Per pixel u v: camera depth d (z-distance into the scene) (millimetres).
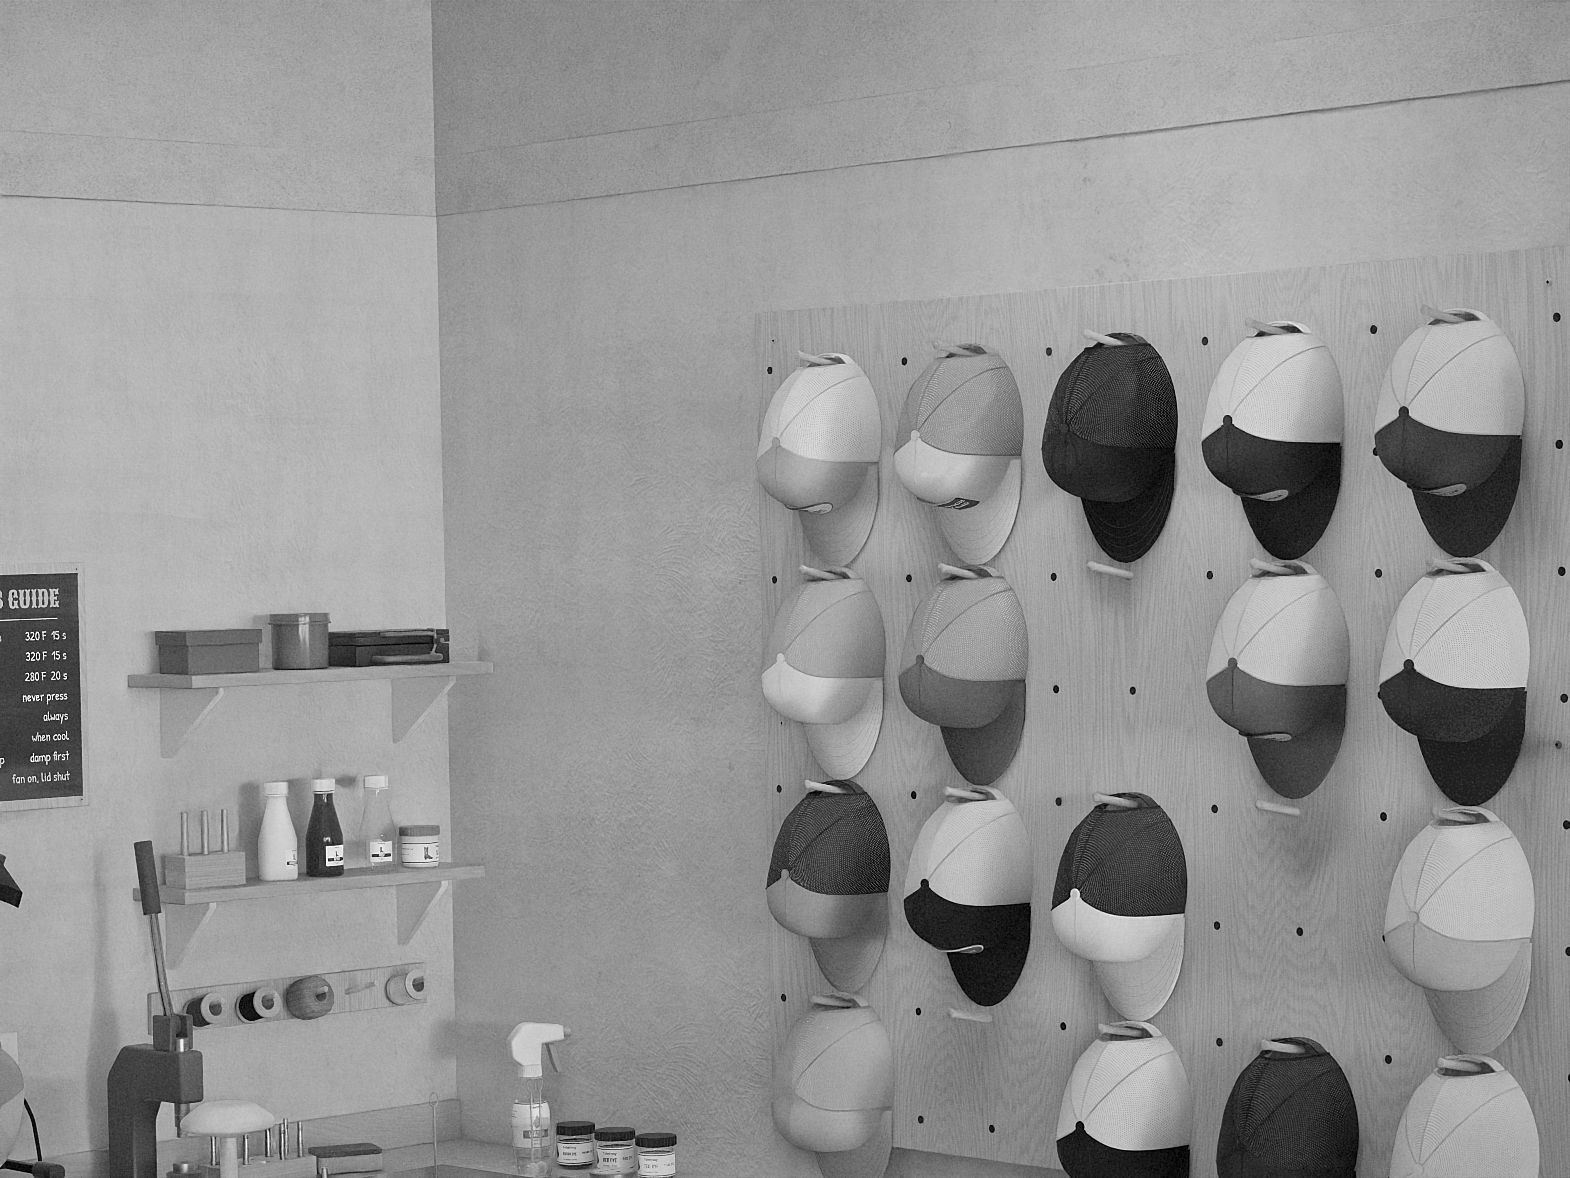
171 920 5602
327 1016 5808
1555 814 4464
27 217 5467
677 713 5582
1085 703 4985
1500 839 4490
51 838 5488
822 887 5204
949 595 5054
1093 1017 4989
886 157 5240
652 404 5604
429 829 5800
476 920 5925
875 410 5242
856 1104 5217
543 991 5814
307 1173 5586
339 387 5829
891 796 5244
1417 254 4611
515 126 5805
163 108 5618
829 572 5316
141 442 5593
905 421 5058
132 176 5578
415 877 5755
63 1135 5498
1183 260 4873
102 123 5548
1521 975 4491
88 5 5533
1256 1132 4657
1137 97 4914
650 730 5625
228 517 5693
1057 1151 4898
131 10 5582
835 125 5309
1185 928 4873
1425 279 4579
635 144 5608
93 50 5538
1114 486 4845
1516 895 4474
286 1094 5757
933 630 5036
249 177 5715
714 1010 5540
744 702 5479
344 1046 5828
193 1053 5360
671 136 5552
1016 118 5066
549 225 5761
